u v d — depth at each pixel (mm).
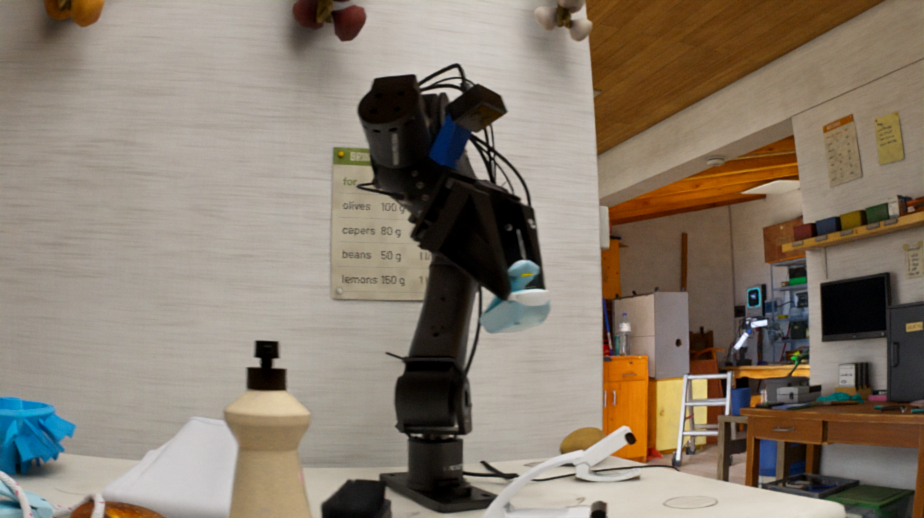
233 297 980
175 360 937
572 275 1154
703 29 2880
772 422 2443
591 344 1145
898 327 2123
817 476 2539
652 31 2943
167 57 1003
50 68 936
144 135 974
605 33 2994
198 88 1012
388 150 630
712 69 3327
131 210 951
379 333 1039
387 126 607
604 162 4915
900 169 2344
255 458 455
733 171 4698
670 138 4094
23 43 925
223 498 555
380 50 1115
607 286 7634
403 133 617
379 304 1047
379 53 1114
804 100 2934
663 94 3727
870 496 2041
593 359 1142
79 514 423
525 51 1200
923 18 2159
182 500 538
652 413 5817
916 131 2250
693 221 8887
